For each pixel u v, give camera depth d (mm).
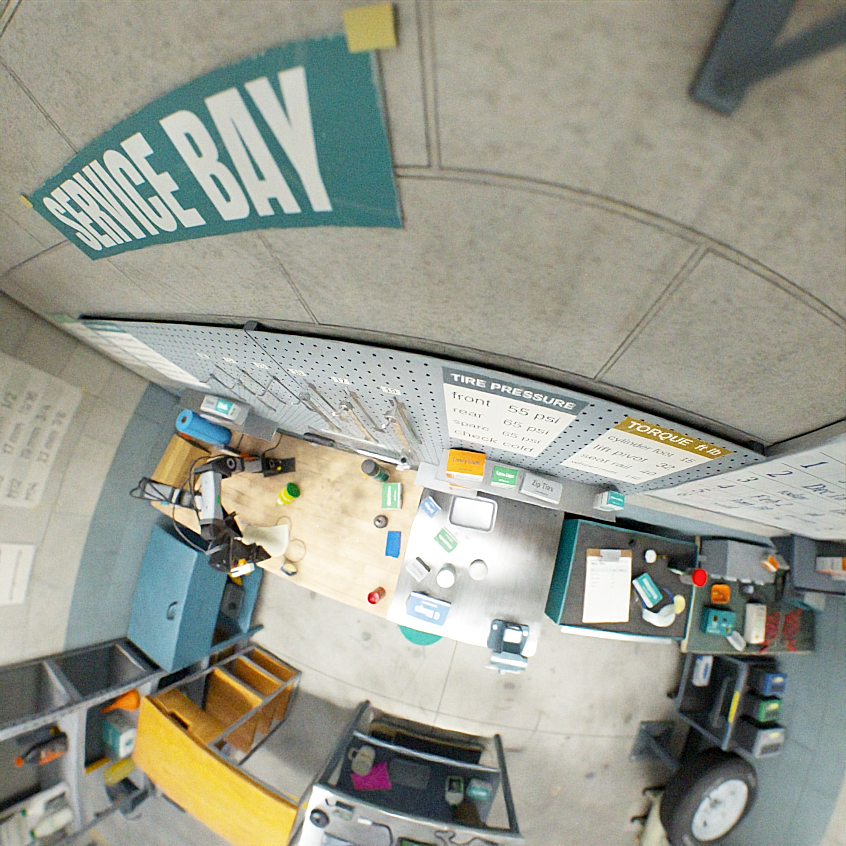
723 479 424
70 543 707
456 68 81
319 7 52
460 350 337
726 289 149
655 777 1332
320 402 600
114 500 931
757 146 68
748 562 916
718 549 998
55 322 510
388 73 86
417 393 432
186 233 197
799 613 936
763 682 941
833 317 118
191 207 167
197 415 1029
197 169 132
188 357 512
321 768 935
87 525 792
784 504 435
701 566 1069
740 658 1344
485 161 128
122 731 674
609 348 258
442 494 1175
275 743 1446
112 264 244
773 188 80
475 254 200
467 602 1044
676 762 1145
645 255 155
